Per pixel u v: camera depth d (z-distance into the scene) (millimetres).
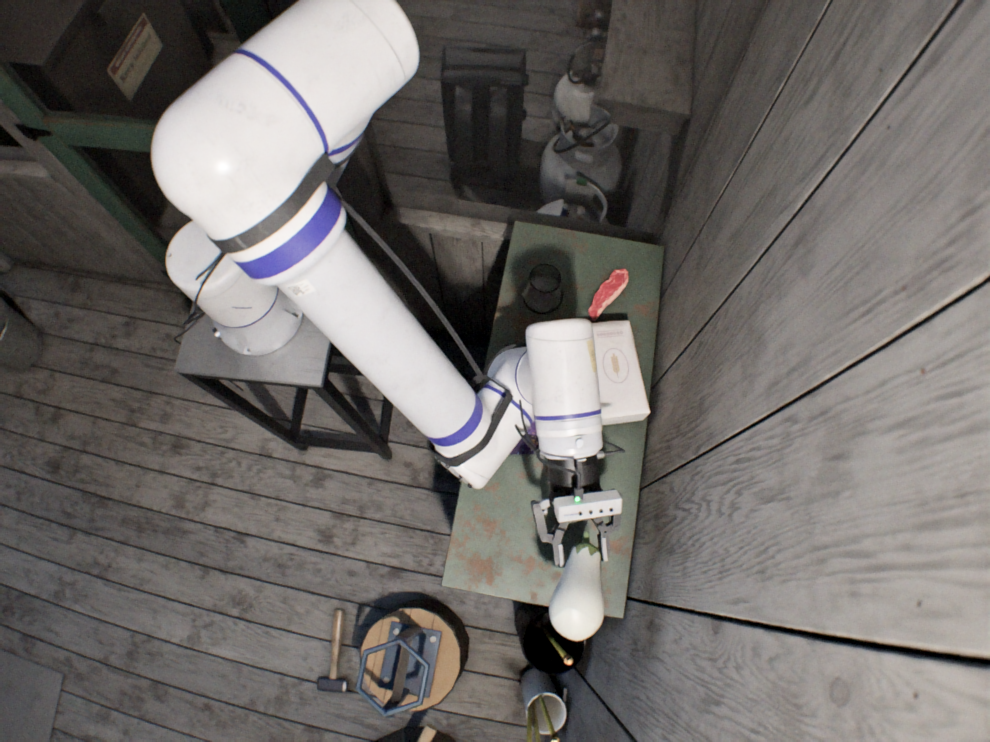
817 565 446
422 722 1791
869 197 459
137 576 1906
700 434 831
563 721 1434
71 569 1900
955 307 334
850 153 501
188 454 2056
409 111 2589
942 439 327
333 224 588
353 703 1803
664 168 1519
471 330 2163
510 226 1533
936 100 373
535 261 1309
